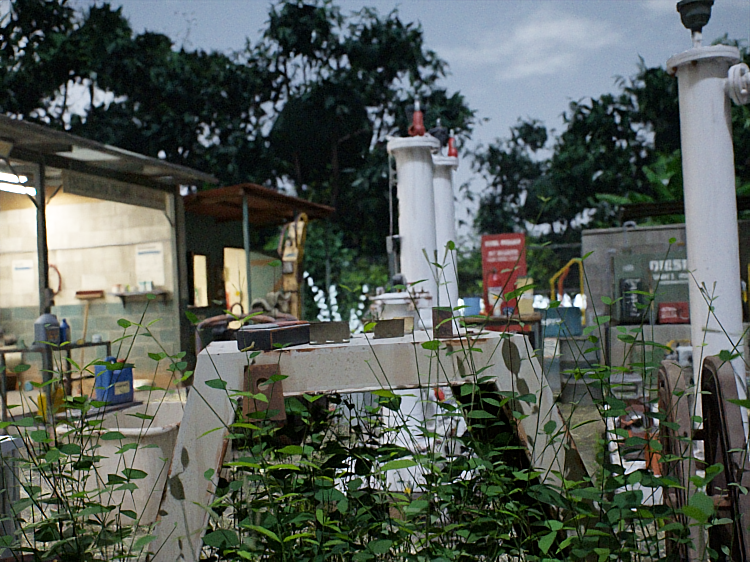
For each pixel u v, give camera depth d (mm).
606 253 9177
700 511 866
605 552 1363
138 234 10227
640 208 11077
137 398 9013
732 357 1011
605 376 1556
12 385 10796
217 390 1694
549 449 1817
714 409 2272
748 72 3533
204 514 1684
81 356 10166
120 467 3760
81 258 10477
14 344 10636
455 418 3753
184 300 10089
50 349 5856
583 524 1827
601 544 1833
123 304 10260
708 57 3525
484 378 1651
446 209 5285
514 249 8563
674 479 1423
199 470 1685
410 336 2019
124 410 4417
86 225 10454
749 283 8043
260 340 1718
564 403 7003
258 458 1411
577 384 6889
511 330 8572
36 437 1497
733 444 1949
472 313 7460
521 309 7292
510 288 8575
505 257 8590
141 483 3736
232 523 3732
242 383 1703
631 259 8633
